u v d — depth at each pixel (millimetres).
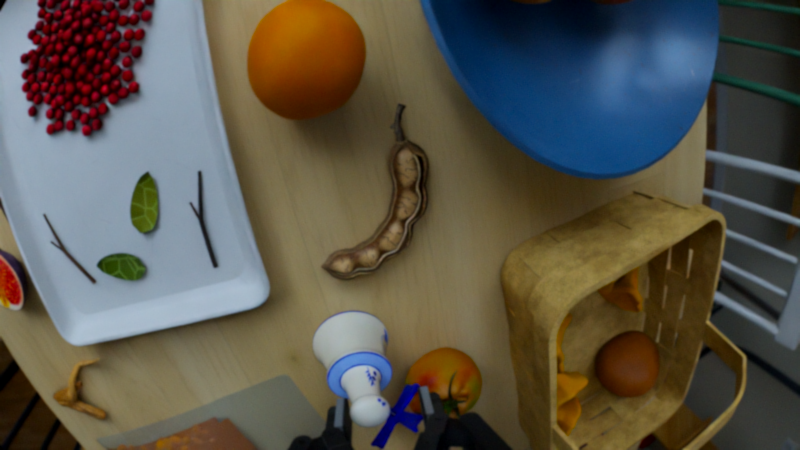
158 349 284
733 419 1498
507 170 311
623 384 375
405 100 270
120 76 203
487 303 355
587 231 311
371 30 245
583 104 271
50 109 185
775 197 1140
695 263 330
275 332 308
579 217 340
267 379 323
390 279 319
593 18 268
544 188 327
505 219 327
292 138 258
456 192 306
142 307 263
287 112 202
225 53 224
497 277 347
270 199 269
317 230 287
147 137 224
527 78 262
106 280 248
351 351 282
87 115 199
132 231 243
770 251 576
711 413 1688
